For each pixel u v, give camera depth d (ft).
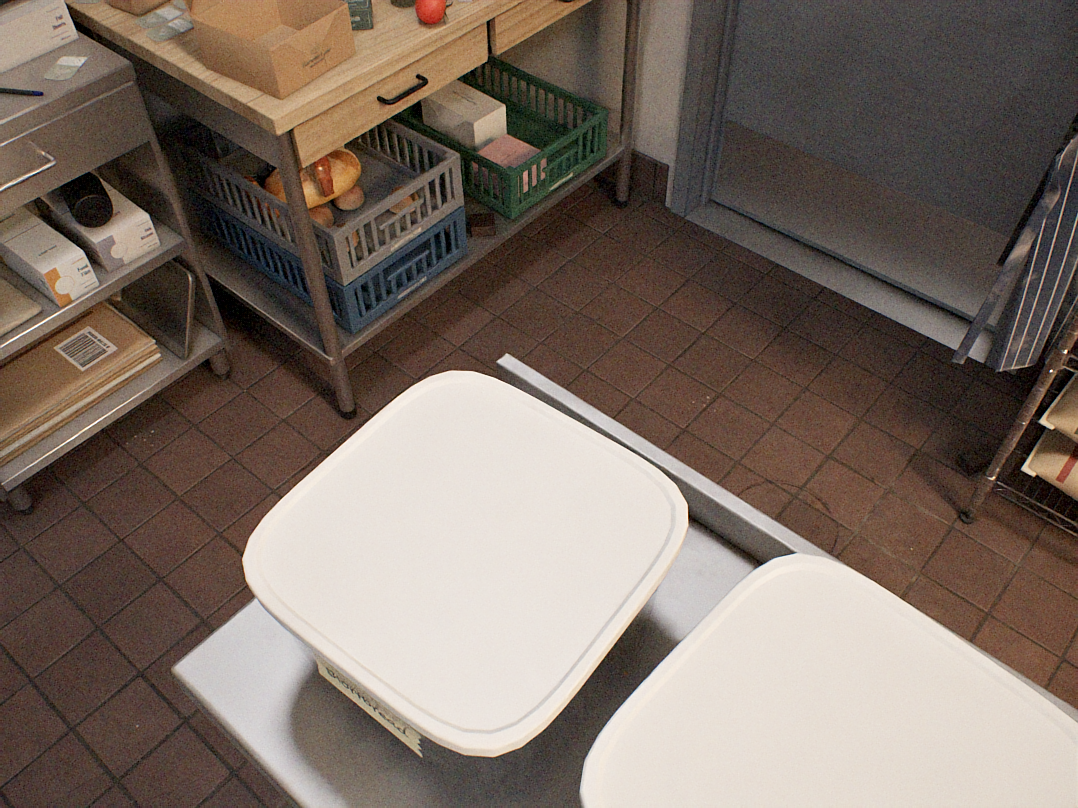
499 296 8.966
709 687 1.352
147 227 6.938
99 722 6.301
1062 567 6.965
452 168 7.501
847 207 8.771
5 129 5.703
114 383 7.500
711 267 9.197
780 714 1.324
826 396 8.088
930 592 6.848
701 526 1.909
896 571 6.964
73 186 6.677
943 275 8.512
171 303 7.771
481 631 1.414
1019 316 5.737
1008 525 7.211
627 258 9.300
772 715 1.323
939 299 8.688
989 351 8.382
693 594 1.809
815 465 7.610
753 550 1.840
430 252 8.187
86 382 7.329
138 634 6.719
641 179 9.791
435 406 1.706
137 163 6.913
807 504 7.370
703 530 1.903
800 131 8.636
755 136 8.996
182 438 7.888
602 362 8.387
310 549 1.512
